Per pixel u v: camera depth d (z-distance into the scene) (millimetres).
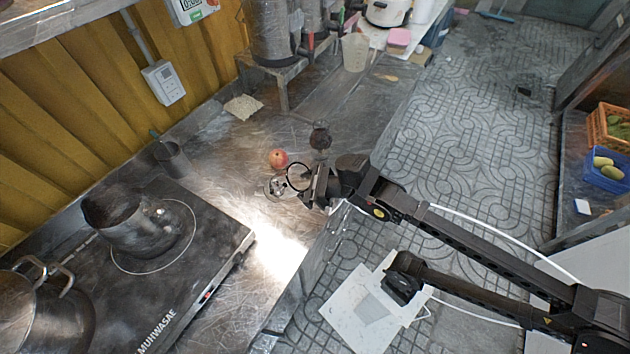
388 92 1174
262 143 981
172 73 806
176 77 823
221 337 618
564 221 1538
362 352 1293
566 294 415
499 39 3164
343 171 534
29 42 366
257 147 969
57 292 516
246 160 932
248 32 878
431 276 656
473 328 1373
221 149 960
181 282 621
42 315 455
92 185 755
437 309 1423
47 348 456
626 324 373
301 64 986
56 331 473
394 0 1459
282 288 684
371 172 538
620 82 1935
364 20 1684
